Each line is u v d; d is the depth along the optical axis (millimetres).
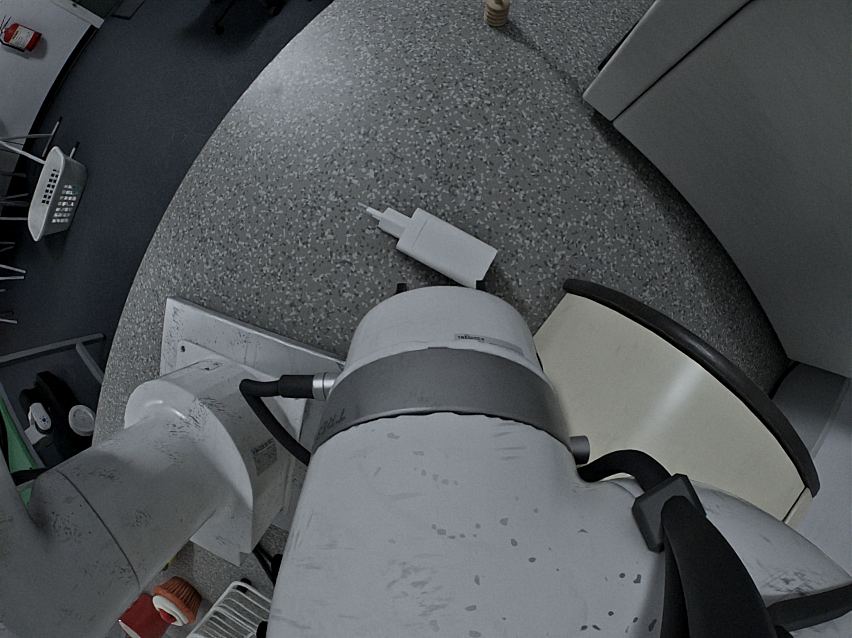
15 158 1031
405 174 248
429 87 237
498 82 234
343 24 230
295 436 257
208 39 1054
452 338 111
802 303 165
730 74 93
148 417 175
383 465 64
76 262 1230
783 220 136
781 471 100
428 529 53
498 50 229
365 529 54
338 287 261
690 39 96
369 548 51
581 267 250
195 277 266
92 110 1111
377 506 57
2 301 1337
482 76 234
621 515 55
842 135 50
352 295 261
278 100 243
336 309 263
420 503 57
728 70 92
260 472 202
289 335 268
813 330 167
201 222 259
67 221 1201
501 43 228
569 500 62
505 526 53
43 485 75
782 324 210
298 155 249
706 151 159
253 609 322
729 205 180
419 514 55
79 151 1148
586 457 98
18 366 1389
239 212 257
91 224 1198
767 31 50
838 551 75
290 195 254
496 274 254
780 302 195
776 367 248
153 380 184
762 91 83
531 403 81
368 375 88
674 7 84
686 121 153
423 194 249
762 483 104
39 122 1092
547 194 244
